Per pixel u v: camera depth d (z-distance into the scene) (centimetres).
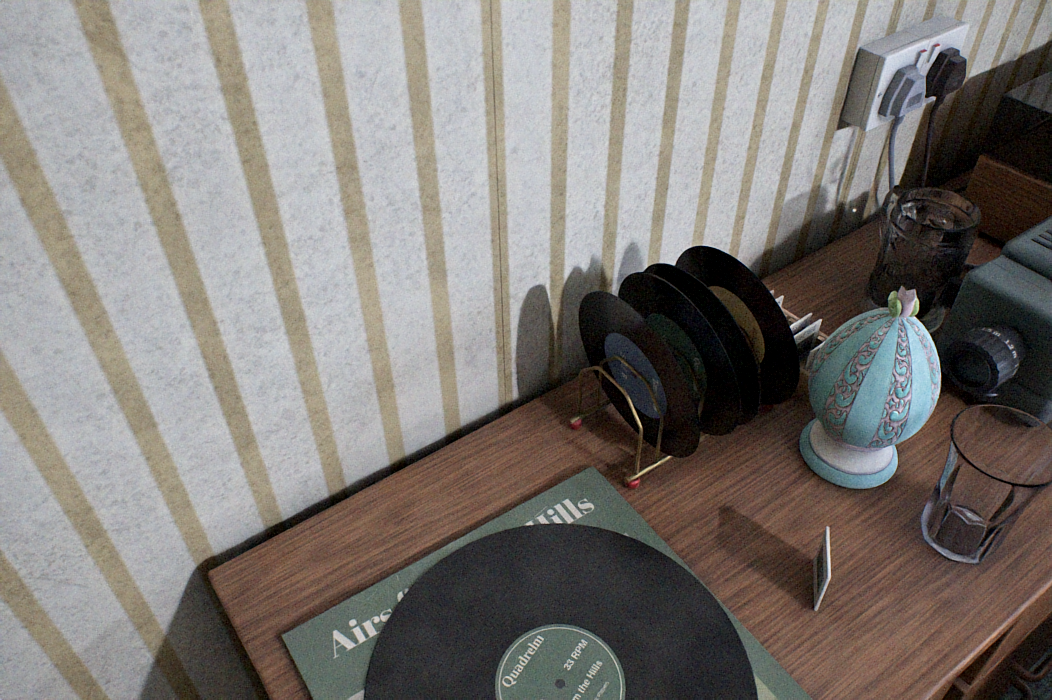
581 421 86.2
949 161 121.2
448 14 60.9
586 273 86.6
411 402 81.7
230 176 57.9
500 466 83.3
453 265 74.9
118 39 49.2
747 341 74.2
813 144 98.1
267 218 61.3
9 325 54.6
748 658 68.0
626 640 69.1
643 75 75.8
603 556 74.8
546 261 81.9
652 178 84.4
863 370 72.6
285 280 65.2
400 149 64.8
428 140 65.9
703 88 81.5
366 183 64.7
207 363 65.2
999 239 107.6
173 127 53.8
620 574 73.5
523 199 75.5
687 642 68.9
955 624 70.8
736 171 92.1
